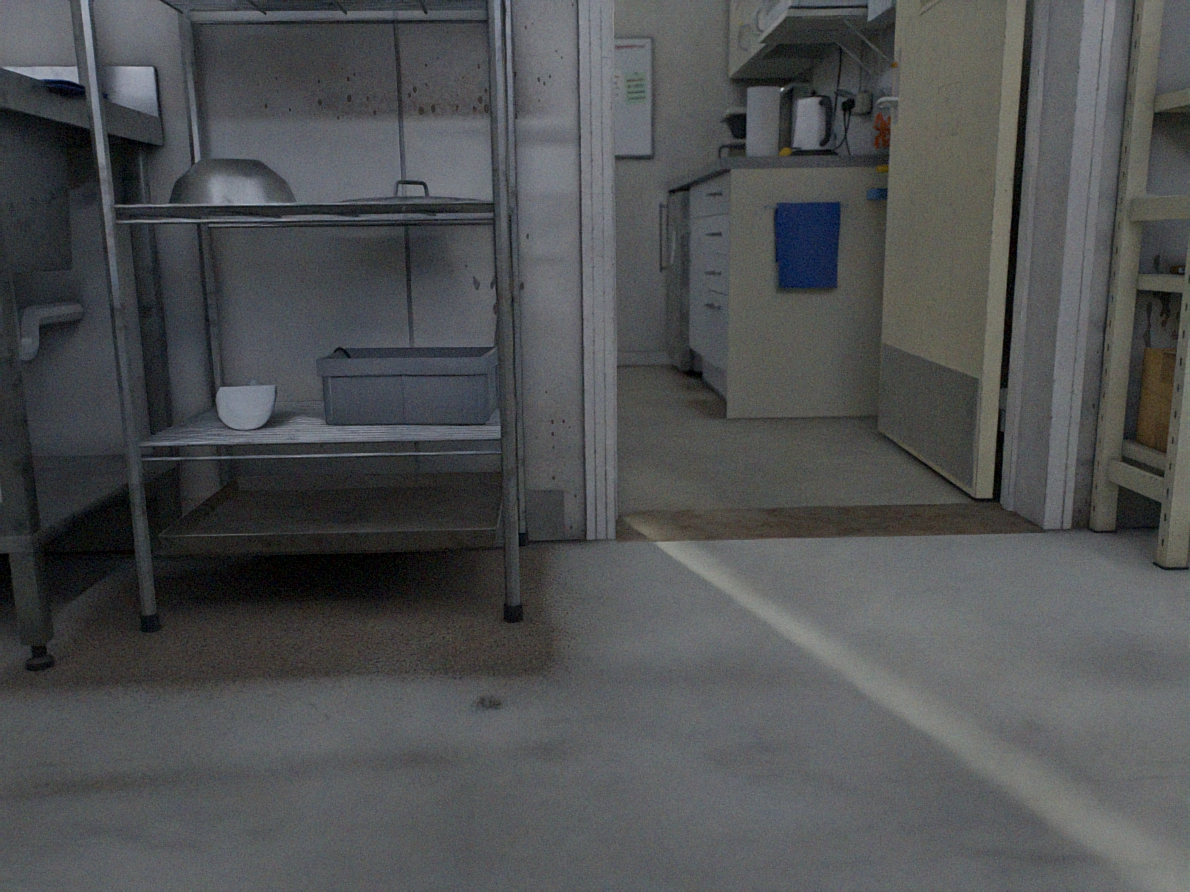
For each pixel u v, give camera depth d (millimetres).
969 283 2561
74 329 2157
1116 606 1827
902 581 1973
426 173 2118
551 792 1237
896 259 3204
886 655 1626
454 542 1777
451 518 1957
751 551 2174
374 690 1526
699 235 4404
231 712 1462
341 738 1380
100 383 2180
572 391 2217
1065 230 2174
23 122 1762
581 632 1739
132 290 2145
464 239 2146
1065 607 1825
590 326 2179
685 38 5115
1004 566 2054
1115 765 1283
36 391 2179
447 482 2204
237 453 2219
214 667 1619
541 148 2116
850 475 2853
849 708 1446
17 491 1560
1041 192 2275
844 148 4274
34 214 1804
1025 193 2320
